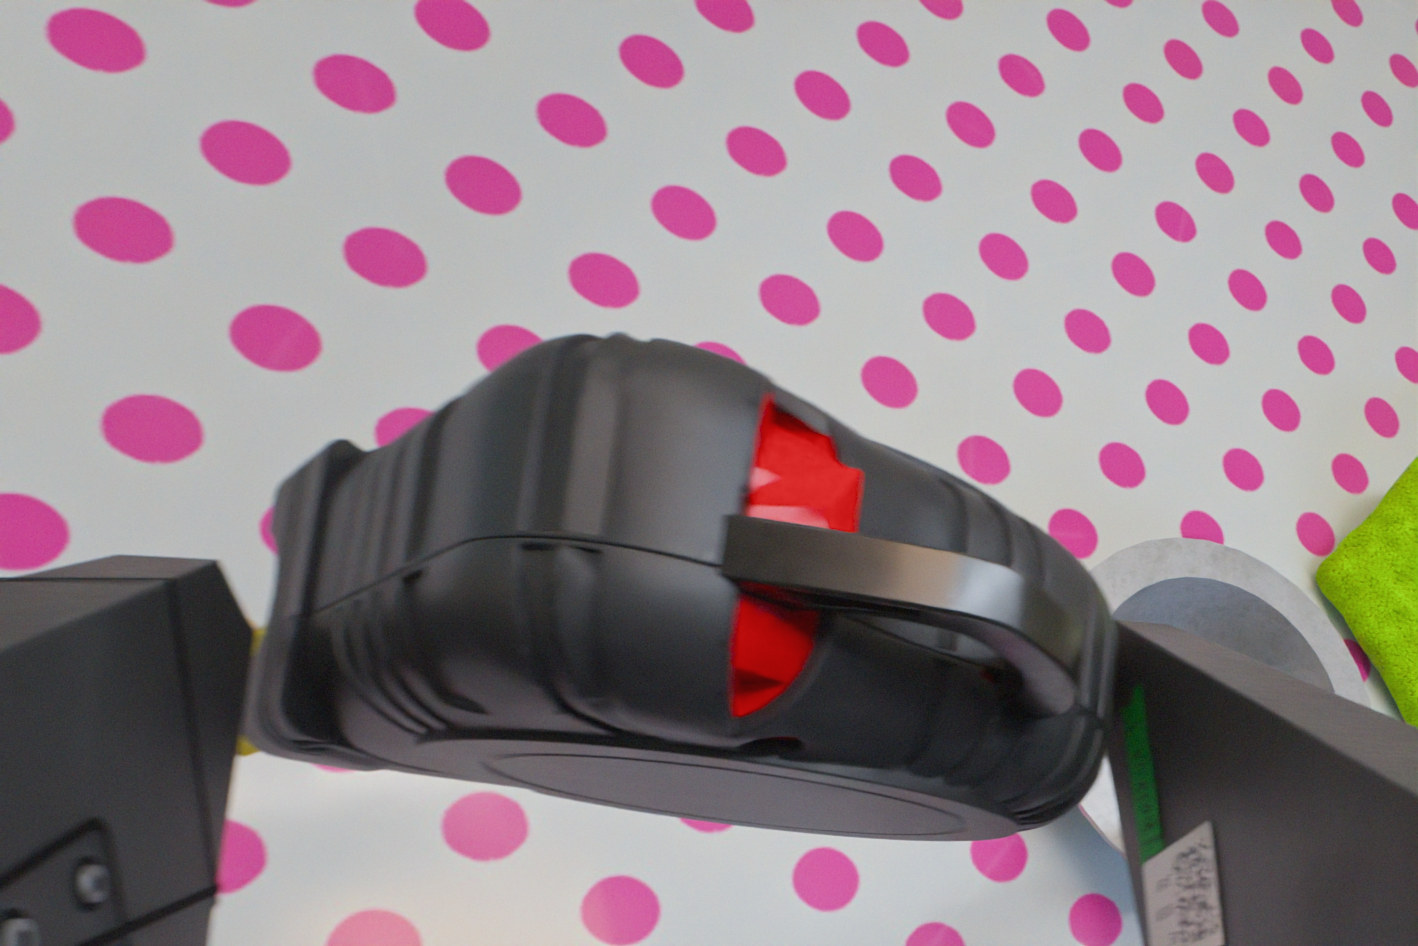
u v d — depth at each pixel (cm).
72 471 32.9
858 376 45.8
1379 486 58.8
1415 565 53.1
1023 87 53.5
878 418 45.8
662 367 7.8
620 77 43.9
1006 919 43.5
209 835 9.4
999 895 43.6
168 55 36.6
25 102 34.4
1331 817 8.7
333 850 33.8
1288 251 59.6
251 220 36.6
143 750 8.3
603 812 37.6
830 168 47.4
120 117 35.5
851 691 8.9
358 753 11.0
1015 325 50.1
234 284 36.0
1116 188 54.8
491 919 35.3
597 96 43.2
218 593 9.7
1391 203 64.6
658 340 8.0
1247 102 60.8
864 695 9.0
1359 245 62.5
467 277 39.4
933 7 52.0
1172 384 53.7
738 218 44.9
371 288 37.9
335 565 9.7
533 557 7.6
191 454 34.4
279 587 10.6
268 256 36.6
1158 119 57.3
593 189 42.3
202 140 36.5
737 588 8.0
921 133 50.1
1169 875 11.6
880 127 49.1
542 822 36.6
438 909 34.7
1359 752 8.6
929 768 9.9
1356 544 53.3
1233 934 10.3
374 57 39.6
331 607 9.6
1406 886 7.8
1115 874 46.2
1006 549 10.1
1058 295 51.7
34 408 32.8
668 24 45.4
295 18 38.7
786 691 8.6
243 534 34.6
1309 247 60.5
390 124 39.4
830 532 8.0
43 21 35.1
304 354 36.5
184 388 34.7
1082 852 45.7
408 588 8.6
